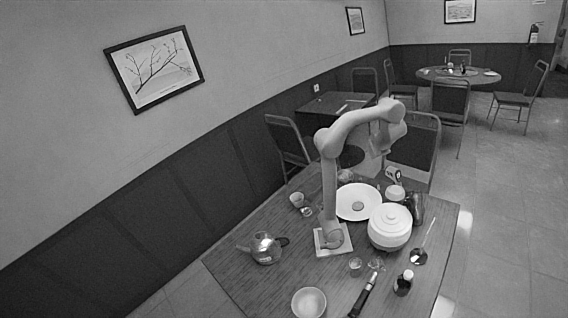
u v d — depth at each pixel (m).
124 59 1.012
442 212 0.728
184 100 1.390
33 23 0.637
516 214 1.137
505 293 0.790
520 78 2.478
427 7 3.023
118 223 1.181
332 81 2.653
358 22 2.861
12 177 0.701
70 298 0.961
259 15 1.637
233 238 0.941
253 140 1.942
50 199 0.856
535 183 1.258
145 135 1.239
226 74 1.583
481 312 0.778
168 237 1.492
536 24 1.887
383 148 0.684
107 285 1.151
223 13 1.402
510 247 0.979
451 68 2.246
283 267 0.750
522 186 1.297
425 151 1.166
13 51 0.608
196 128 1.514
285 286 0.677
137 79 1.104
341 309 0.554
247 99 1.793
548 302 0.635
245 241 0.910
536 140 1.648
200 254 1.751
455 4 2.651
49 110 0.789
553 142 1.517
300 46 2.096
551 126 1.724
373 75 2.477
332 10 2.350
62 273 0.923
